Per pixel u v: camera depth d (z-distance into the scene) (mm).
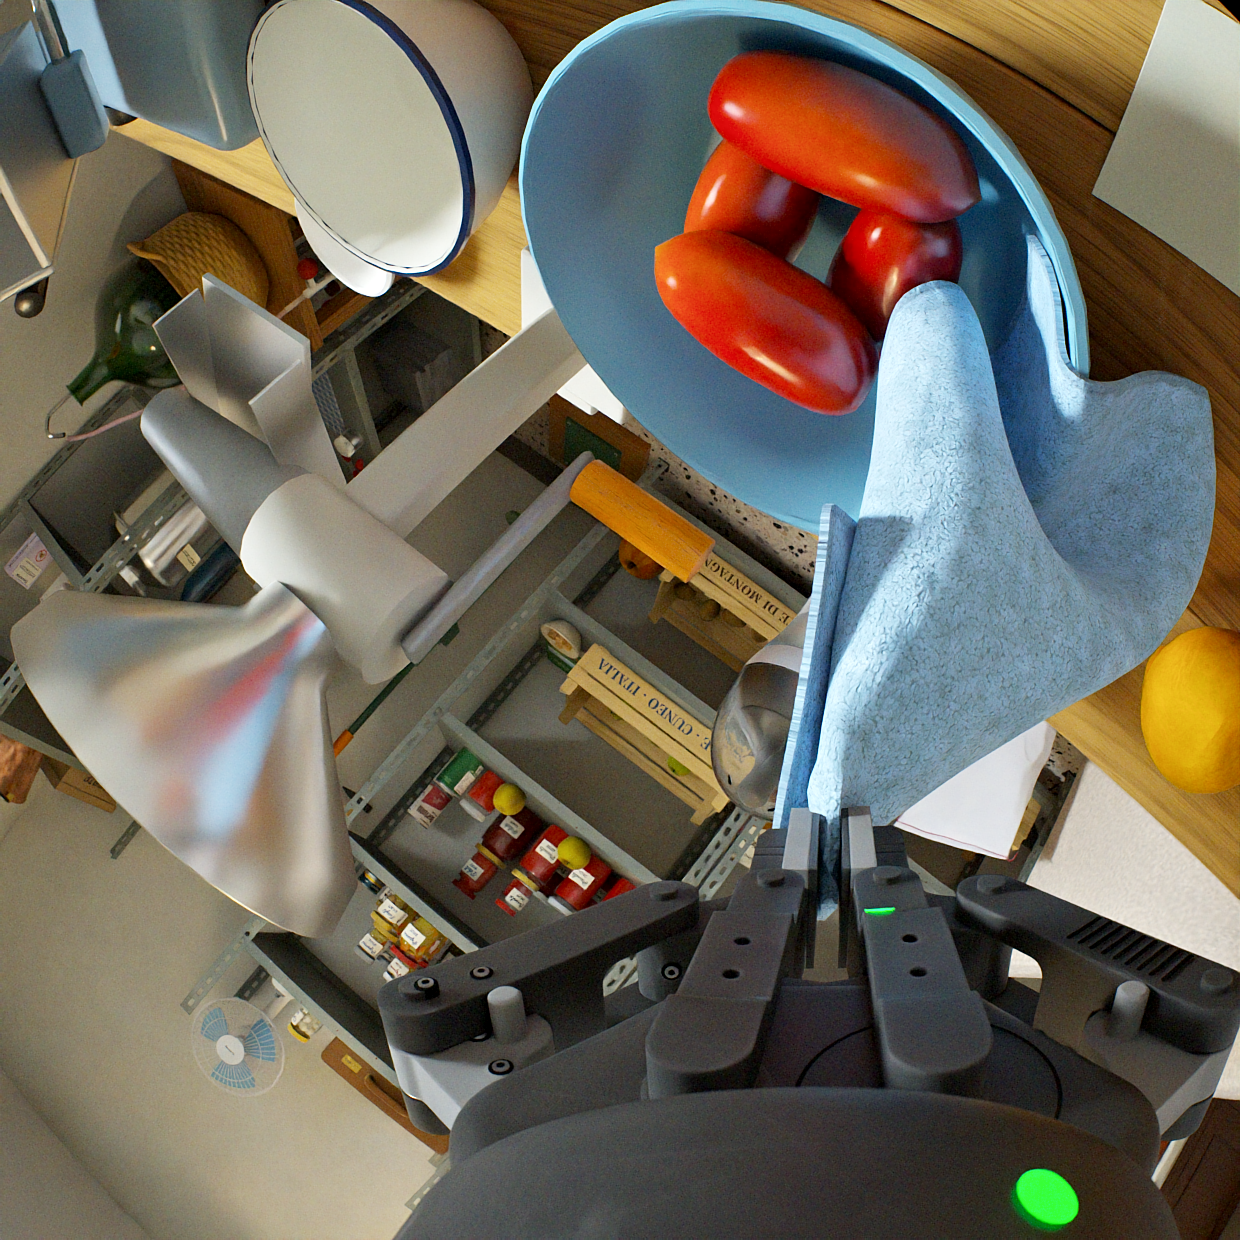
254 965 1896
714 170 228
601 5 232
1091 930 93
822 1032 86
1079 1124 57
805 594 2156
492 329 2135
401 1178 1703
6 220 353
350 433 1913
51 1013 1735
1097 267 198
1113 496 217
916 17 172
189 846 223
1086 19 132
